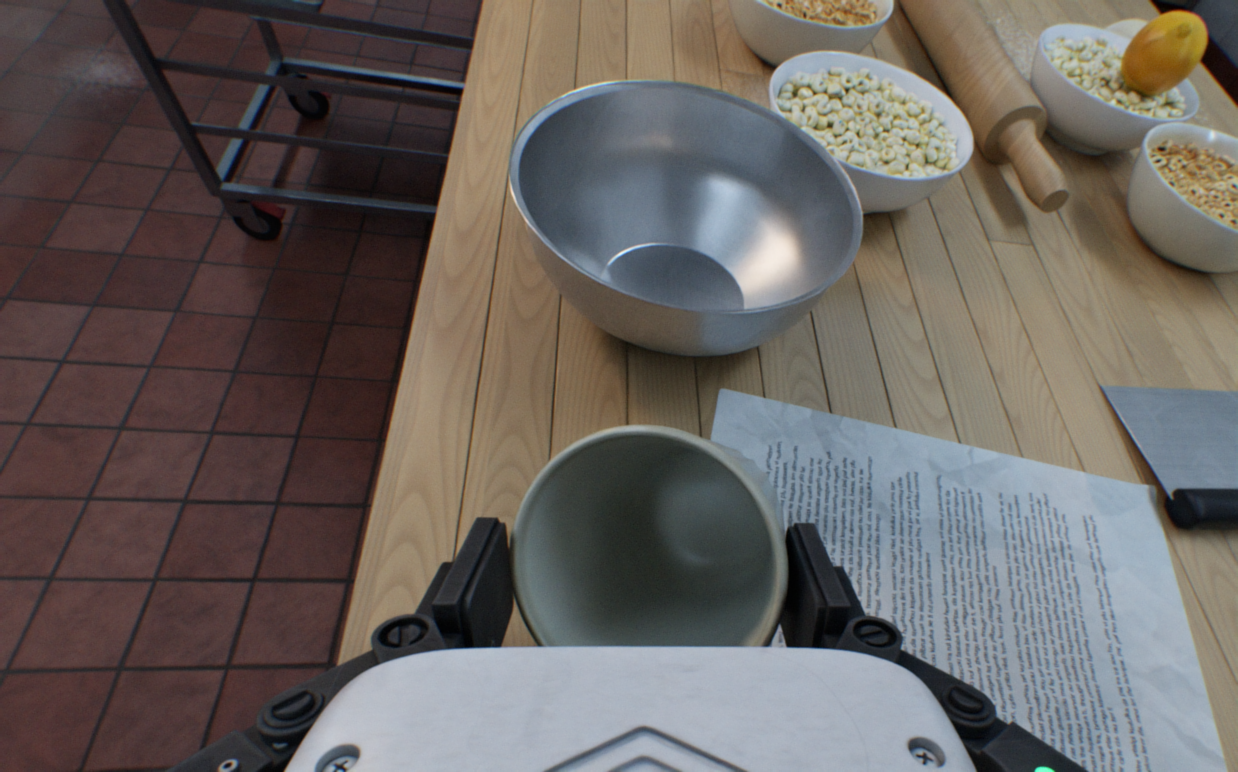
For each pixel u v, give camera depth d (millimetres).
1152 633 361
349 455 1294
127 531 1143
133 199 1520
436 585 151
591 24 579
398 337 1461
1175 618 369
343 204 1444
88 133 1599
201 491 1203
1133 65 563
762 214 434
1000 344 462
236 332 1389
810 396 403
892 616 336
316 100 1724
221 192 1402
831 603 140
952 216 531
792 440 382
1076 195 585
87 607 1071
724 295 433
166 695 1029
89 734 984
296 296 1466
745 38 575
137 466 1205
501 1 570
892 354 436
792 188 418
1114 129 570
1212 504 390
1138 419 441
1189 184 536
